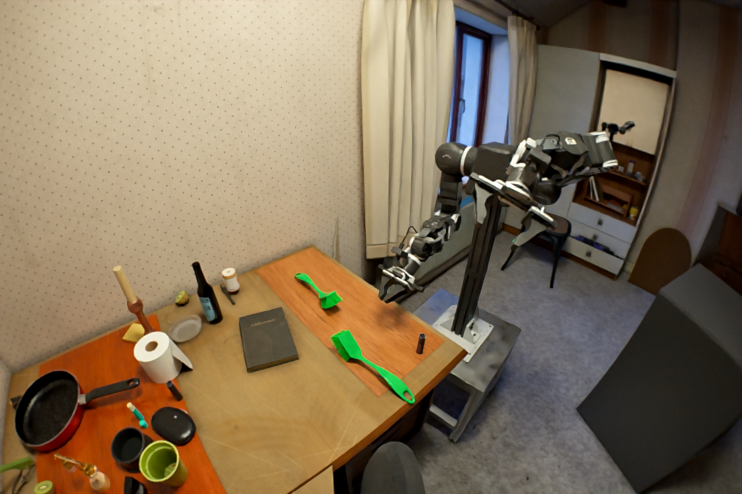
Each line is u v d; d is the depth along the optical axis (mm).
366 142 1216
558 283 2178
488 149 778
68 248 679
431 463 1112
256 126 974
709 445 485
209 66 780
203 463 518
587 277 2225
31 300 617
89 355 727
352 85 1159
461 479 1032
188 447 545
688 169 1538
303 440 594
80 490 372
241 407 658
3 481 281
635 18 1496
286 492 487
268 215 1155
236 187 1018
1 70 351
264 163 1055
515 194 471
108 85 604
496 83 2140
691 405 602
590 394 1143
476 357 1076
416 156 1363
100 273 779
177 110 775
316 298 1025
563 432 1139
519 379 1458
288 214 1217
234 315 946
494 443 1160
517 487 956
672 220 1778
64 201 631
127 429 512
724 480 524
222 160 943
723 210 1242
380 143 1221
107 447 492
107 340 793
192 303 988
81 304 755
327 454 567
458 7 1357
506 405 1329
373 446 867
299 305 994
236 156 972
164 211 871
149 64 658
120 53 586
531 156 417
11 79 386
